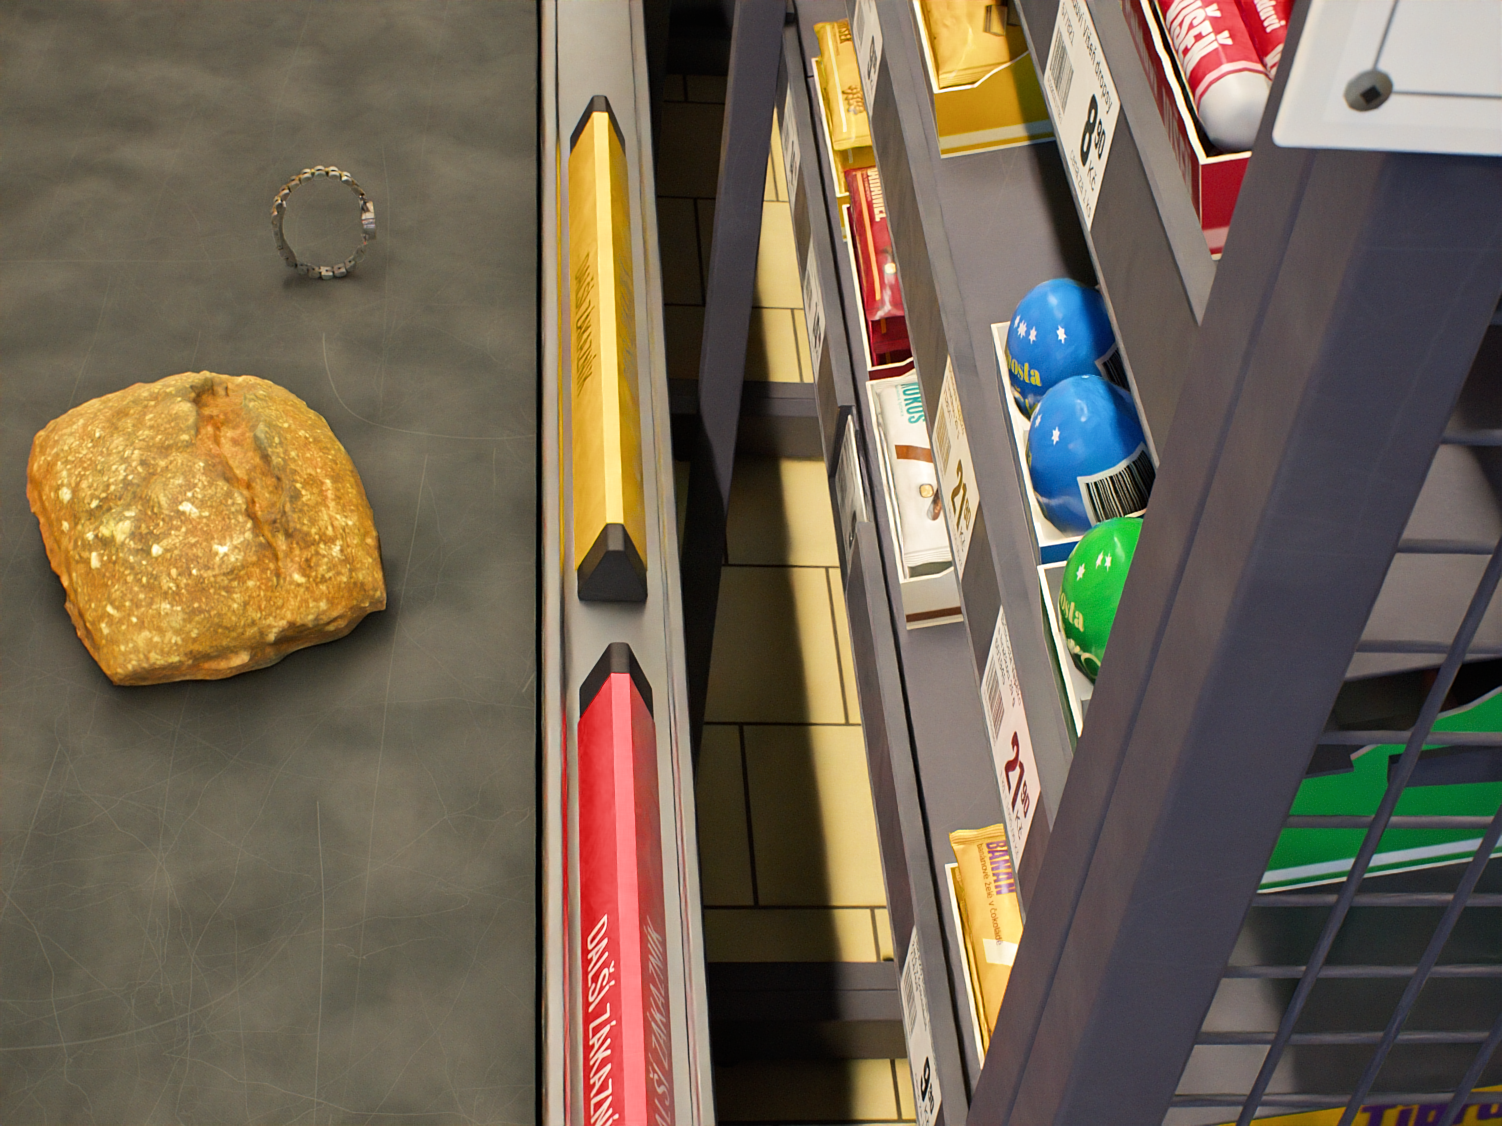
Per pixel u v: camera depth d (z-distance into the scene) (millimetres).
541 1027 906
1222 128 518
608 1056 860
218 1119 846
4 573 1042
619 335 1175
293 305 1208
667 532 1086
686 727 995
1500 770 464
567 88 1396
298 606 986
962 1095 710
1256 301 357
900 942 792
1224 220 530
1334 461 344
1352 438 341
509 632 1046
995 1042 531
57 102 1326
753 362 2525
